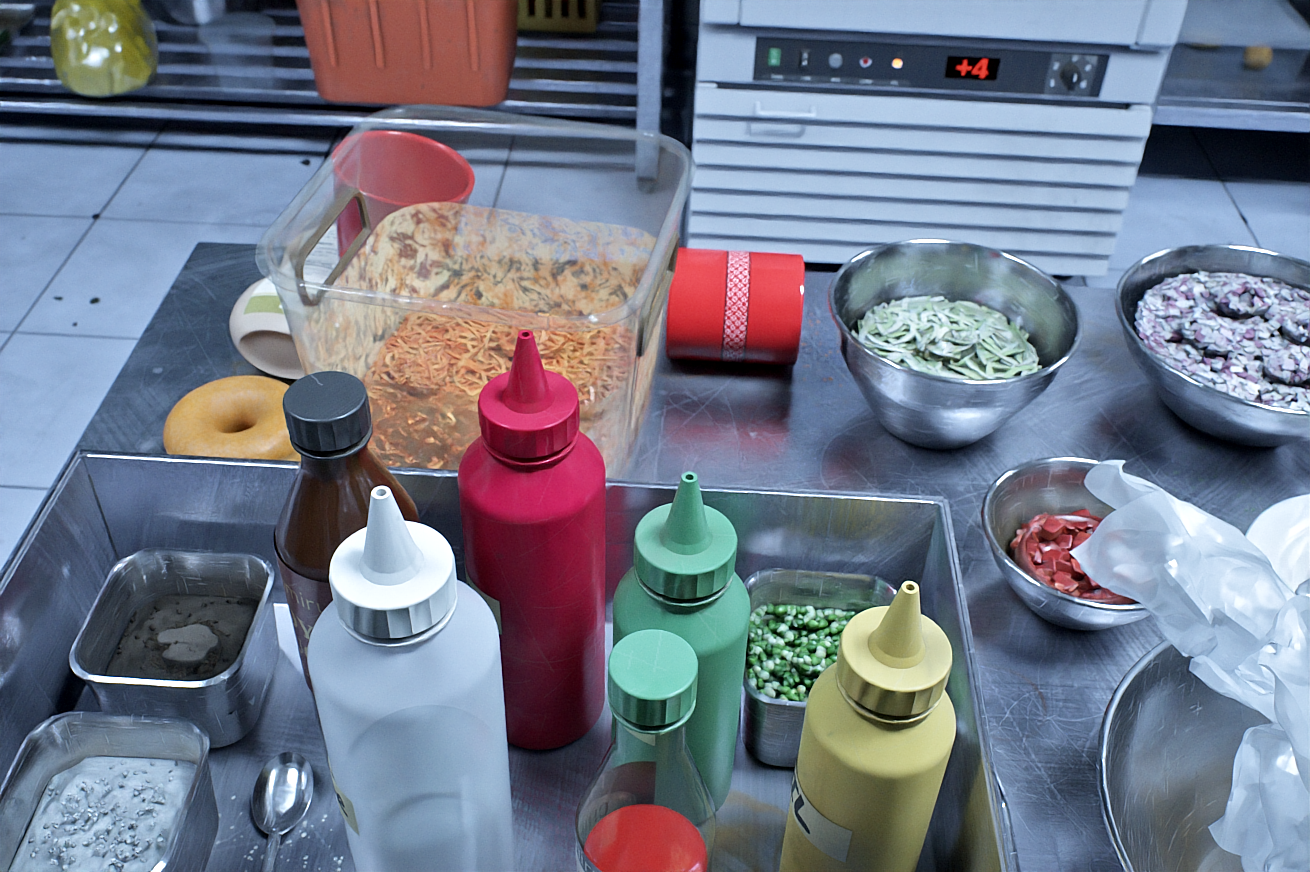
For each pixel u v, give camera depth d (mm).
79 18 2162
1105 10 1746
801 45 1819
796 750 659
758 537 696
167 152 2366
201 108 2245
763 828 646
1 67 2304
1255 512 840
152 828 595
